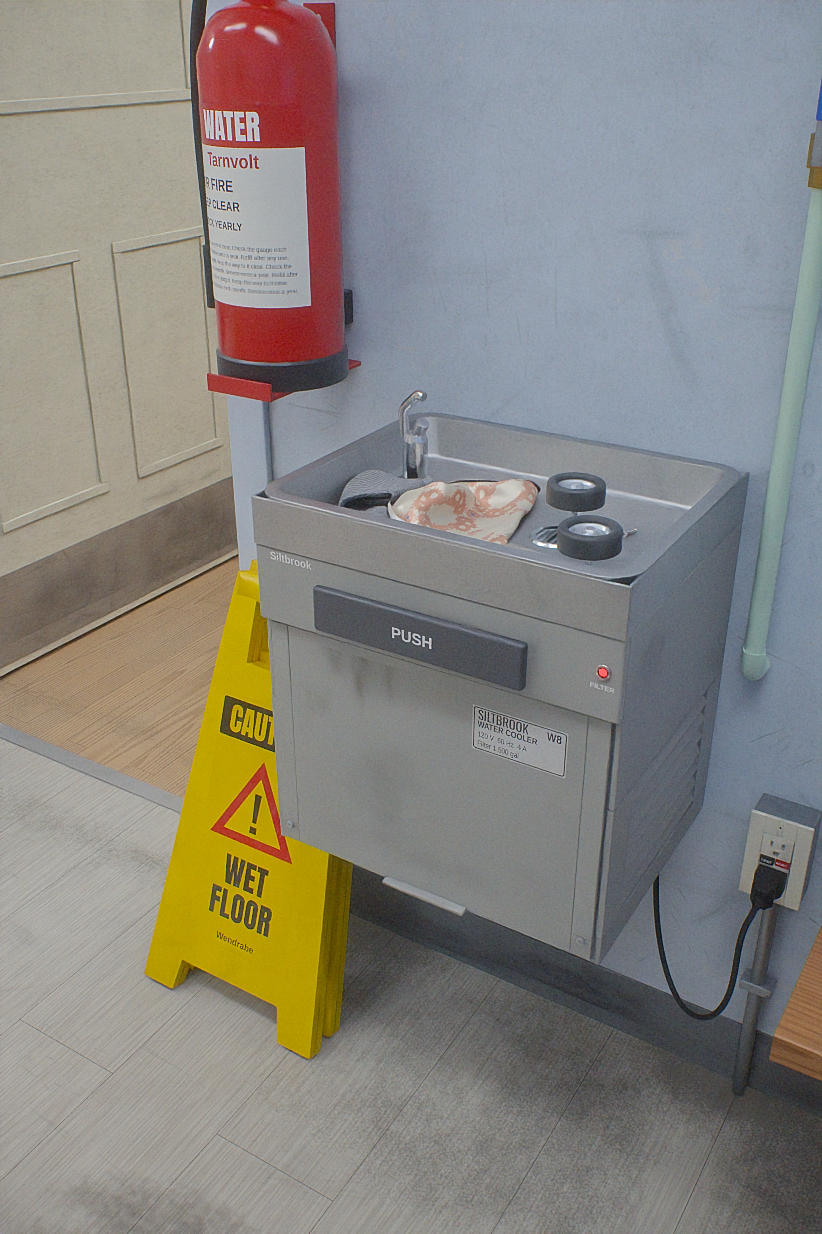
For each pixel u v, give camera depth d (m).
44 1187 1.406
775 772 1.330
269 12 1.142
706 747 1.337
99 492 2.568
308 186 1.207
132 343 2.545
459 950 1.730
